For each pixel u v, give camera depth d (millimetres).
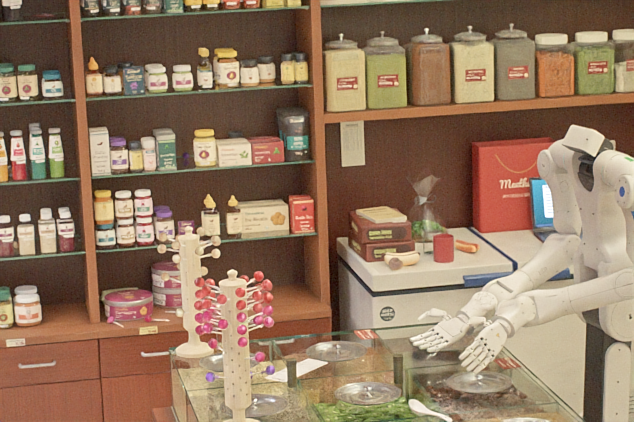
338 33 6575
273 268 6725
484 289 4856
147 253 6602
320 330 6369
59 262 6536
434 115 6399
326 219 6395
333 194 6712
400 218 6337
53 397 6205
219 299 4145
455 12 6657
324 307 6390
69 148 6449
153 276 6482
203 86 6230
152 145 6239
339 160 6687
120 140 6240
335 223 6739
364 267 6231
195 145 6294
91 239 6219
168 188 6564
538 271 4909
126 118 6471
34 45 6337
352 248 6477
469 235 6665
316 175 6358
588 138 4683
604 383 4868
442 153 6772
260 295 4169
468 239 6600
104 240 6274
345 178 6708
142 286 6627
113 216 6280
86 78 6140
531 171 6667
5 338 6129
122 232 6282
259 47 6521
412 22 6629
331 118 6316
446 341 4733
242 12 6478
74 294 6576
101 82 6147
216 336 6288
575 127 4754
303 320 6347
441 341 4730
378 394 4615
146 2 6131
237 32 6490
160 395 6290
